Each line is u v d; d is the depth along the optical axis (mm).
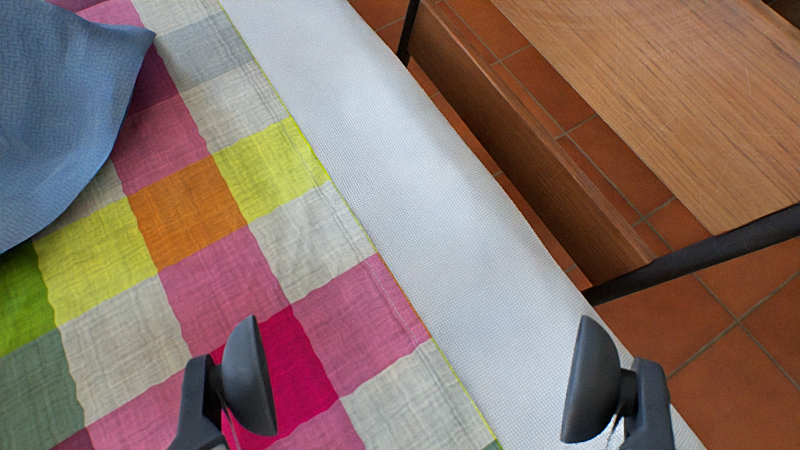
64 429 207
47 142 257
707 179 232
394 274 238
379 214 252
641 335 944
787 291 983
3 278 236
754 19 186
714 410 885
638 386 107
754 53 191
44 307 229
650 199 1074
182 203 254
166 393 213
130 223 249
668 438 90
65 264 239
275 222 249
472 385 215
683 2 207
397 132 268
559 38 276
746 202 220
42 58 242
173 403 211
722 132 216
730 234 234
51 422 208
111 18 312
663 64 227
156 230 247
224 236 246
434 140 263
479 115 381
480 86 364
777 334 945
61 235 246
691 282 991
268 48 302
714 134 220
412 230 248
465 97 388
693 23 207
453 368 219
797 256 1016
